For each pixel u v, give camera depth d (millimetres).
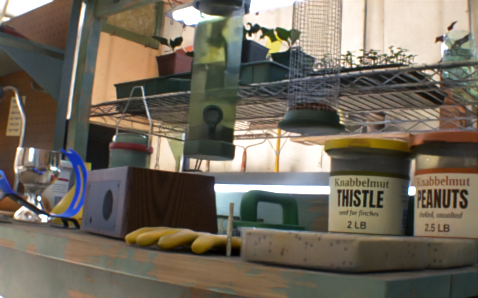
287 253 467
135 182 718
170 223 737
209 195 769
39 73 1502
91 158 1733
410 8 3535
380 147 783
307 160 3874
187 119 1688
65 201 1222
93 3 1501
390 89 1169
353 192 795
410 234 880
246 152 4045
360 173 793
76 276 670
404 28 3546
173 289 566
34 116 1675
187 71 1579
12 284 767
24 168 1018
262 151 4120
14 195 857
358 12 3776
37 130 1652
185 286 556
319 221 988
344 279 414
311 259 451
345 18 3834
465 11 3292
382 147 783
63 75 1557
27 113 1706
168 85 1495
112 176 763
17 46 1500
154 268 538
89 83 1491
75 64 4159
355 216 790
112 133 1795
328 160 3772
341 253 434
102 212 777
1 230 738
